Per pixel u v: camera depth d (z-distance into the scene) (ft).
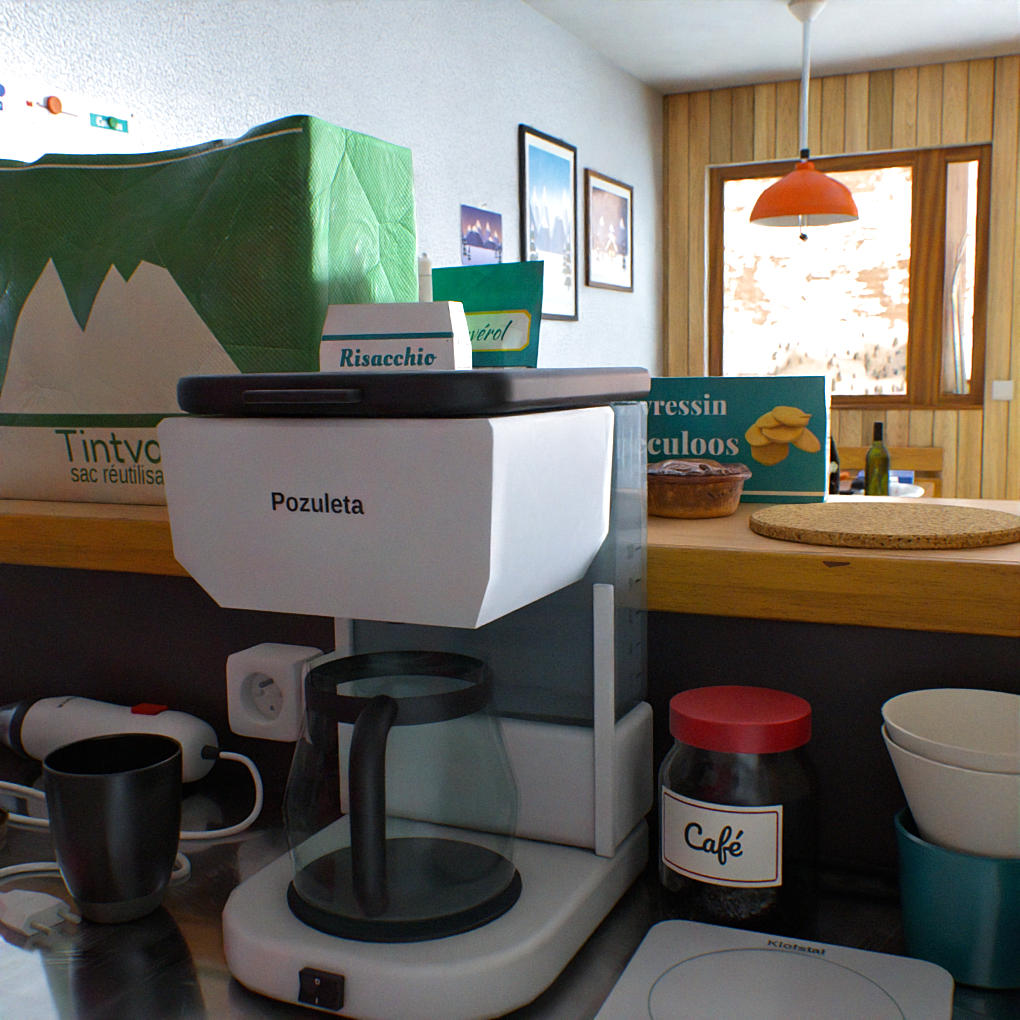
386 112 10.581
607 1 13.180
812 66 16.234
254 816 2.853
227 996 2.085
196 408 1.966
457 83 11.794
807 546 2.582
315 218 3.267
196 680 3.277
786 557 2.502
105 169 3.595
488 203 12.529
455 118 11.782
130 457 3.575
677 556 2.603
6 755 3.427
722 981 1.999
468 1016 1.930
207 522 1.996
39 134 6.972
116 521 3.268
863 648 2.506
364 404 1.824
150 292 3.421
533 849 2.371
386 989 1.924
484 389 1.774
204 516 1.997
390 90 10.630
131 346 3.479
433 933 2.005
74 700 3.252
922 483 15.329
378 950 1.970
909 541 2.501
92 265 3.544
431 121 11.338
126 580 3.341
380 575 1.875
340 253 3.414
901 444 16.942
